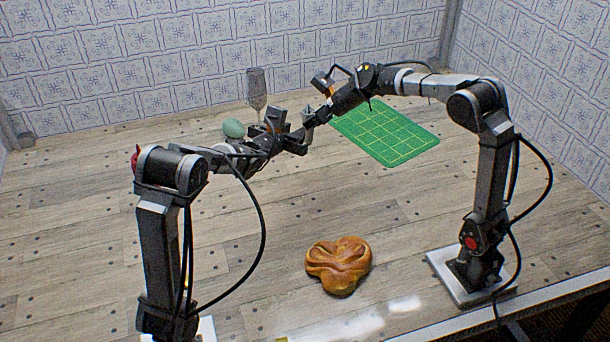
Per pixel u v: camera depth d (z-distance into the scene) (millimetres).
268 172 1328
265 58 1534
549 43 1276
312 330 961
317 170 1331
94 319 987
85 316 993
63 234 1166
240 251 1118
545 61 1304
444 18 1645
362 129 1468
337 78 1674
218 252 1117
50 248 1133
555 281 1040
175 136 1461
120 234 1163
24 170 1351
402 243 1128
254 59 1524
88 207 1235
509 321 1015
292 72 1600
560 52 1248
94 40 1327
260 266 1084
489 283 989
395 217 1192
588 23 1146
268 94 1625
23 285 1053
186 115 1545
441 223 1174
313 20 1502
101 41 1335
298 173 1323
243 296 1025
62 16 1260
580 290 1033
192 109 1568
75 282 1058
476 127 811
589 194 1242
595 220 1173
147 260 736
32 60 1307
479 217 916
